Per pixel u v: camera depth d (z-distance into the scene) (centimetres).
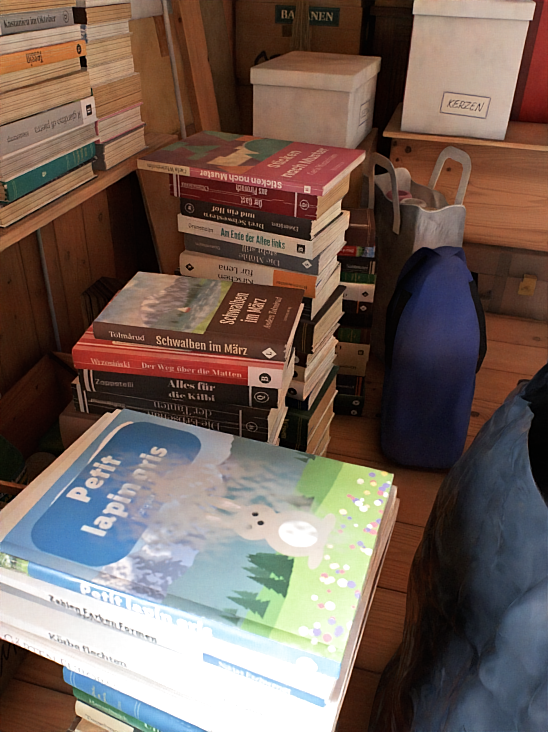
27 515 40.9
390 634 94.7
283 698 34.5
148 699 36.2
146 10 136.4
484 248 173.6
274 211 81.1
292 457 46.3
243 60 205.4
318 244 82.9
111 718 52.3
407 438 120.2
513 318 180.4
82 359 62.1
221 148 89.1
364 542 39.8
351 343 130.3
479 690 47.2
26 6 62.6
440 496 66.4
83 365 62.4
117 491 42.9
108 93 81.4
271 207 81.0
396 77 202.0
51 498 42.2
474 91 155.6
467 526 55.8
